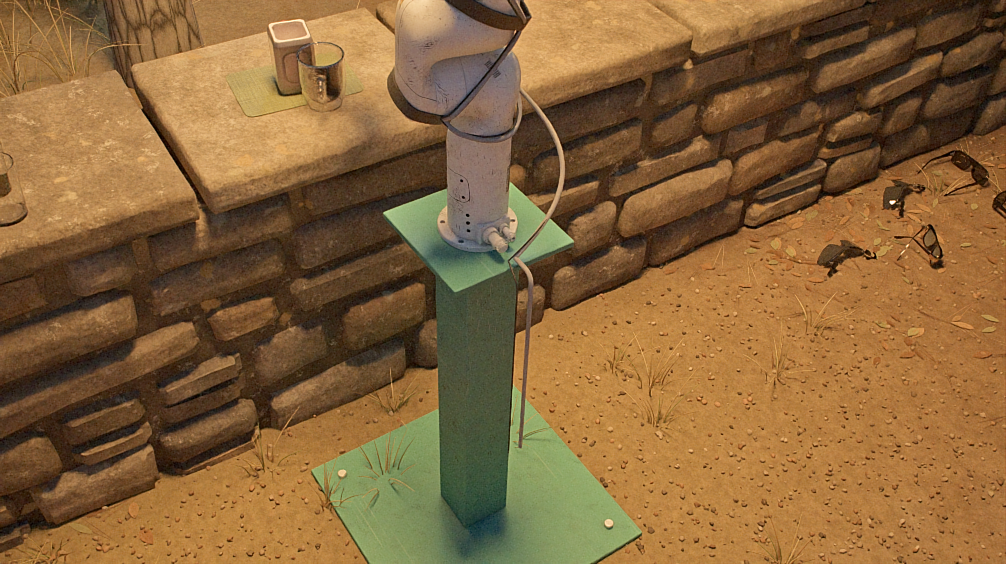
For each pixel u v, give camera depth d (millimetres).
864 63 2533
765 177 2639
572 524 2020
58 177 1671
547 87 1961
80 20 3289
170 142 1829
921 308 2533
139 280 1774
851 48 2508
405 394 2242
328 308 2075
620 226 2434
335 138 1777
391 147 1831
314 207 1868
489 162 1416
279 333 2040
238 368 2009
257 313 1946
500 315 1643
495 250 1514
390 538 1984
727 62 2263
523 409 1672
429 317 2270
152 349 1848
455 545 1976
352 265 2020
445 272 1474
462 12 1229
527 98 1422
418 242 1522
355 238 1972
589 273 2462
